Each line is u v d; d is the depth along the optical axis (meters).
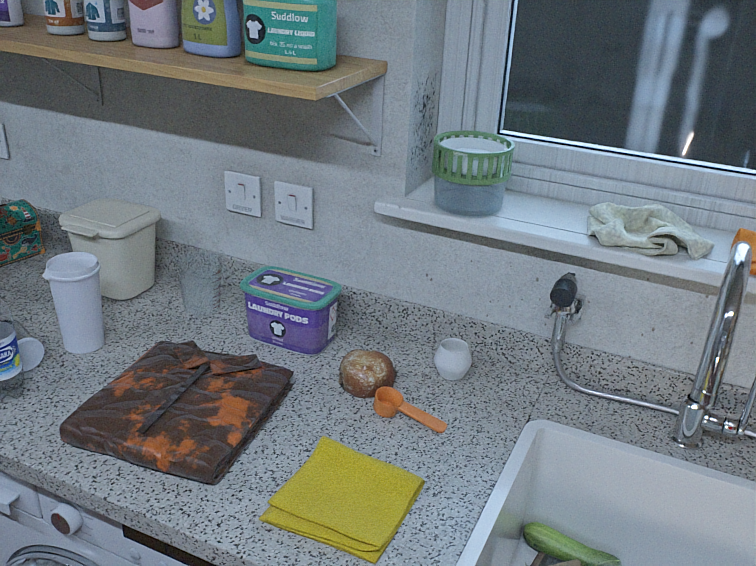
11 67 1.689
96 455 1.141
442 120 1.448
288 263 1.570
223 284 1.651
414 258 1.432
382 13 1.269
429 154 1.459
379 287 1.494
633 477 1.205
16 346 1.232
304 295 1.382
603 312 1.310
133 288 1.566
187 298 1.591
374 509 1.045
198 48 1.259
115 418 1.158
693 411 1.184
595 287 1.298
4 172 1.840
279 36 1.170
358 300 1.509
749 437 1.244
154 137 1.591
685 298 1.238
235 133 1.497
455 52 1.385
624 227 1.279
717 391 0.946
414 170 1.405
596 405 1.307
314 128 1.414
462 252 1.383
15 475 1.143
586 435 1.225
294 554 0.985
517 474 1.140
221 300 1.589
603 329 1.323
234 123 1.488
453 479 1.125
